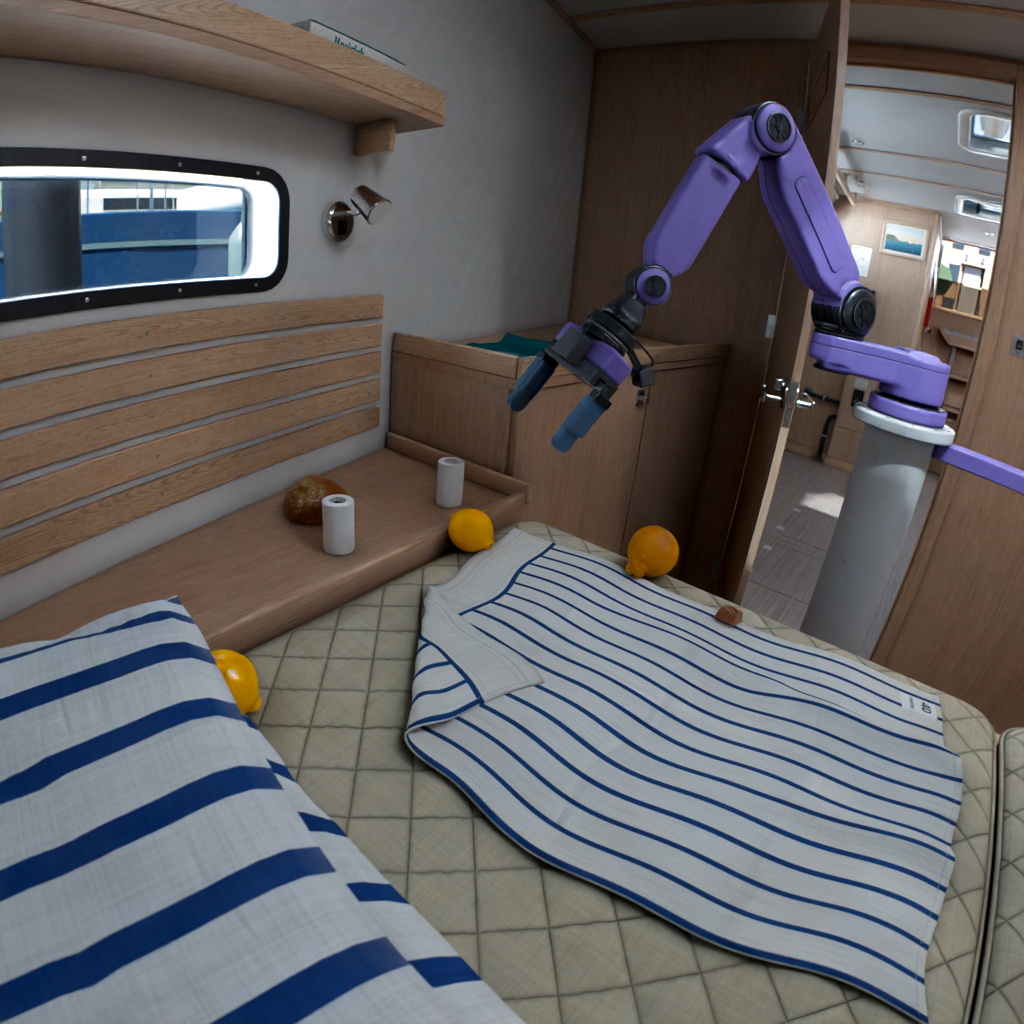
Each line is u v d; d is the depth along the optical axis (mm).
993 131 3794
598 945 326
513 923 341
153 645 290
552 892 365
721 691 572
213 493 856
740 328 1676
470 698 537
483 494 1051
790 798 435
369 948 173
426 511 963
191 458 793
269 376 892
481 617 669
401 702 535
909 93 1488
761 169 664
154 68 518
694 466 1807
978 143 1742
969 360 4217
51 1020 116
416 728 496
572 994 297
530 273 1692
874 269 3524
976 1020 245
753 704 554
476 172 1275
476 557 797
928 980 275
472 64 1123
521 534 875
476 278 1415
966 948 294
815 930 323
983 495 1315
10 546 563
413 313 1217
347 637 619
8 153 434
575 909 352
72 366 594
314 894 187
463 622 651
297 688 540
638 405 1363
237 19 487
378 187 997
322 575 750
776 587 2289
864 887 351
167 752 229
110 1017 126
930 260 3241
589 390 1176
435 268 1243
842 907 338
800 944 313
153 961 146
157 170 606
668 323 1829
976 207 2797
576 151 1764
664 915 342
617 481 1408
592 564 807
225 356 800
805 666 616
